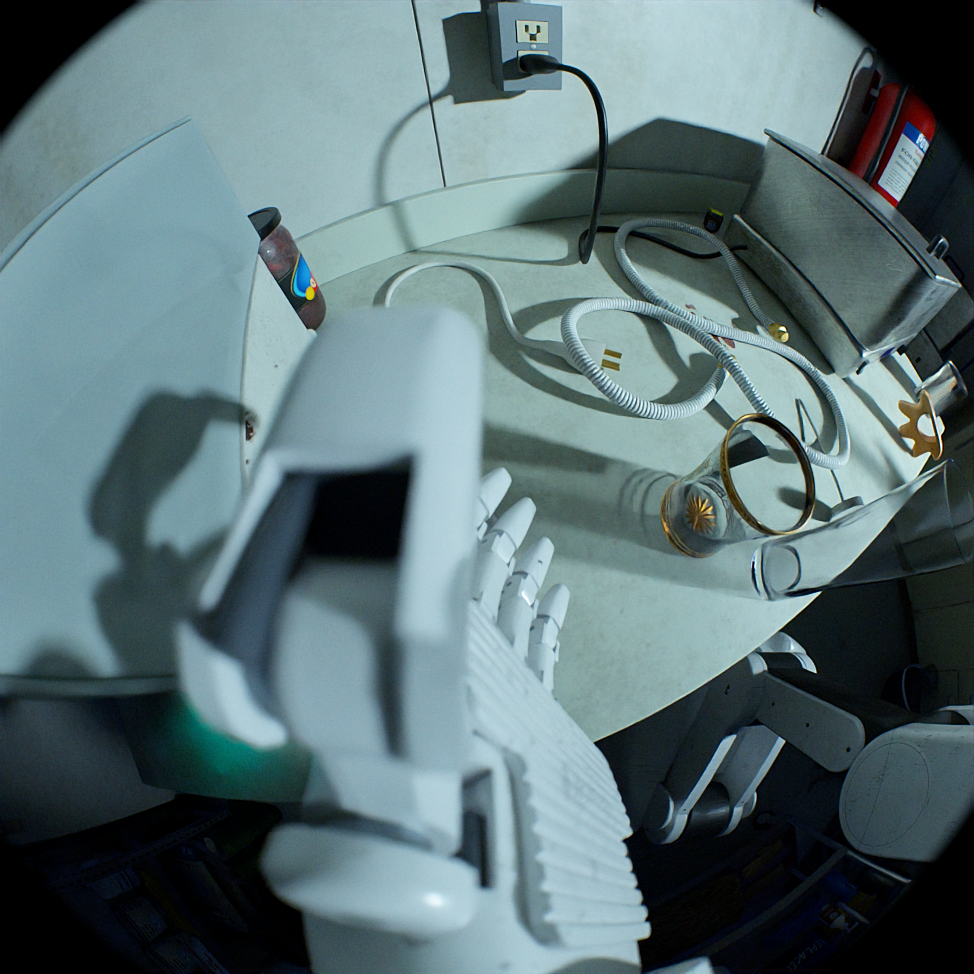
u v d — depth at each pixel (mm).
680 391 308
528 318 350
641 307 332
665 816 436
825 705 263
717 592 245
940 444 190
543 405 313
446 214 372
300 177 265
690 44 131
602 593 256
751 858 485
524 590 138
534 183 354
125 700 237
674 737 567
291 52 117
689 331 309
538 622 139
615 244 374
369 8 95
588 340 306
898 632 761
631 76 204
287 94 163
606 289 360
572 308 316
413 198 337
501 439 305
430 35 144
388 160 287
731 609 239
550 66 157
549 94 237
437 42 154
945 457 493
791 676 382
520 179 345
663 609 247
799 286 291
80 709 516
